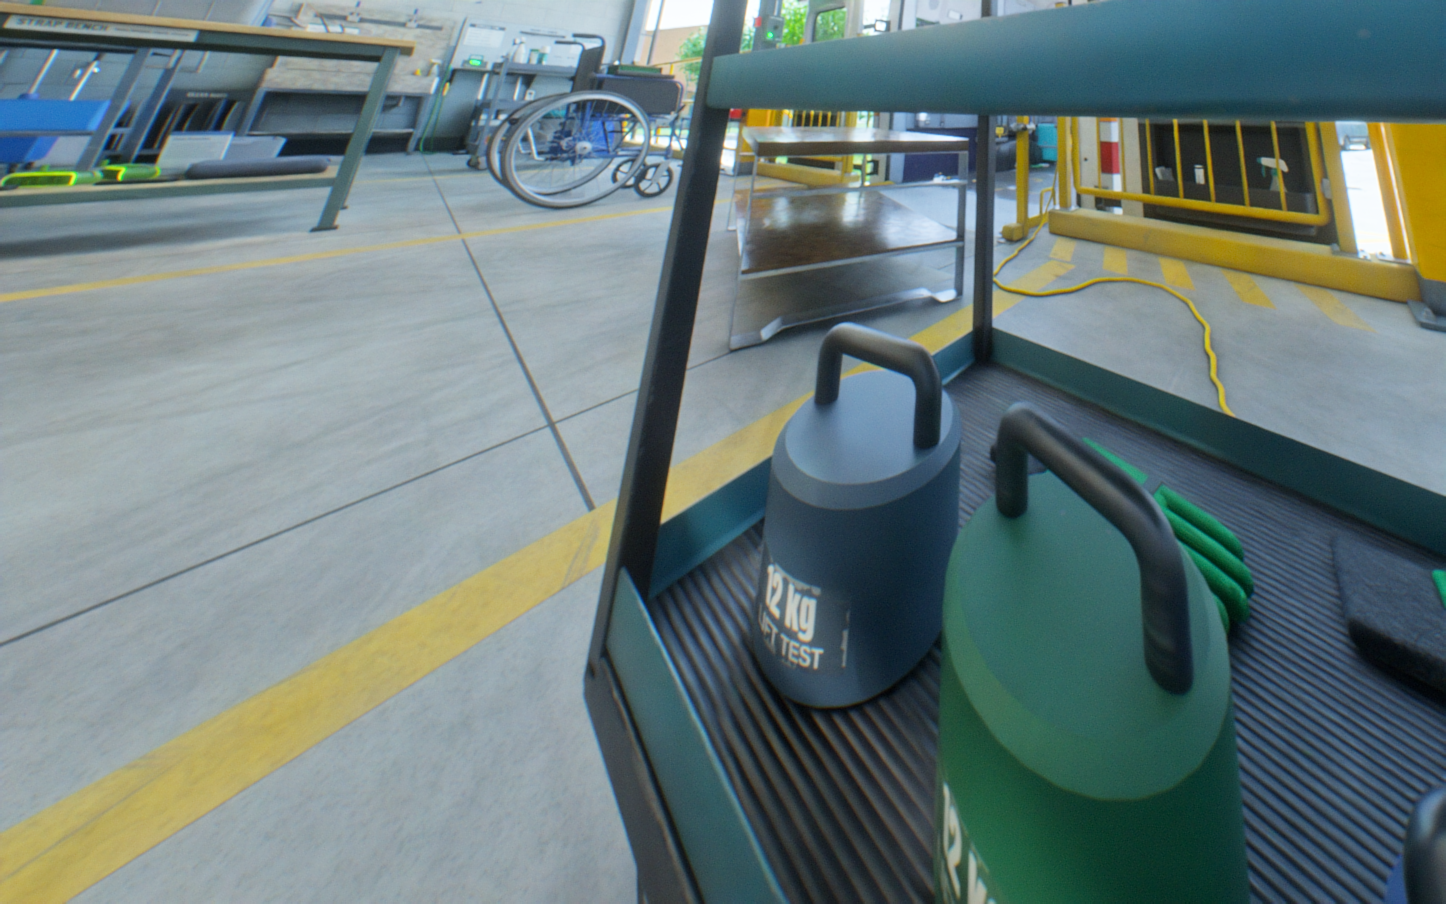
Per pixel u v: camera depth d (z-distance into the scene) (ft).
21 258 4.568
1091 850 0.520
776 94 1.011
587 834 1.024
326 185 5.856
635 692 0.842
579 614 1.468
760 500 1.262
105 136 7.952
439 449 2.158
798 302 3.916
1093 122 7.667
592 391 2.625
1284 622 1.009
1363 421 2.508
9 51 10.958
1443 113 0.368
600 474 2.031
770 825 0.706
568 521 1.797
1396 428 2.456
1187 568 0.780
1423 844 0.450
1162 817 0.531
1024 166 6.348
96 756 1.129
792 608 0.881
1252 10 0.462
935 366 1.116
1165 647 0.623
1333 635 0.985
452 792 1.082
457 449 2.160
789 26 43.601
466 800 1.070
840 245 3.852
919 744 0.801
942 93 0.701
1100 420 1.671
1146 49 0.520
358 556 1.641
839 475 0.964
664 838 0.706
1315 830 0.713
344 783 1.093
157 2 5.585
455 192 8.508
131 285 3.969
